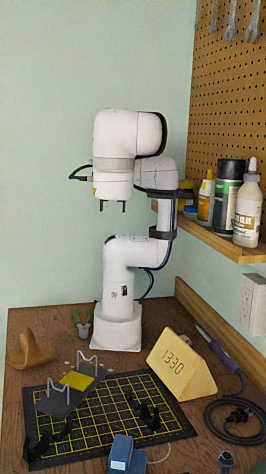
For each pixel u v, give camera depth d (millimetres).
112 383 873
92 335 1068
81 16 1093
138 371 920
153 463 672
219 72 1005
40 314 1187
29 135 1127
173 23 1160
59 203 1192
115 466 622
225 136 983
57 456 674
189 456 689
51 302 1256
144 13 1133
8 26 1052
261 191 842
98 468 657
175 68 1191
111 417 770
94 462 669
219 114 1010
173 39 1170
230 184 848
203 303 1139
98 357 976
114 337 1001
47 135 1140
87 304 1267
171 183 932
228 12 956
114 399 822
